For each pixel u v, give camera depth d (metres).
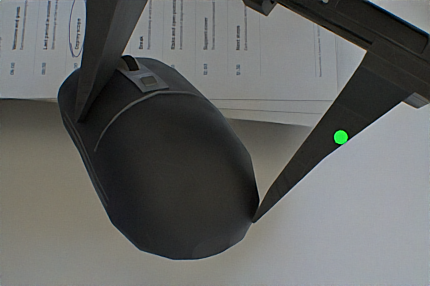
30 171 0.631
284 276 0.613
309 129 0.645
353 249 0.620
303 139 0.642
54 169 0.632
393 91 0.287
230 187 0.311
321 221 0.625
